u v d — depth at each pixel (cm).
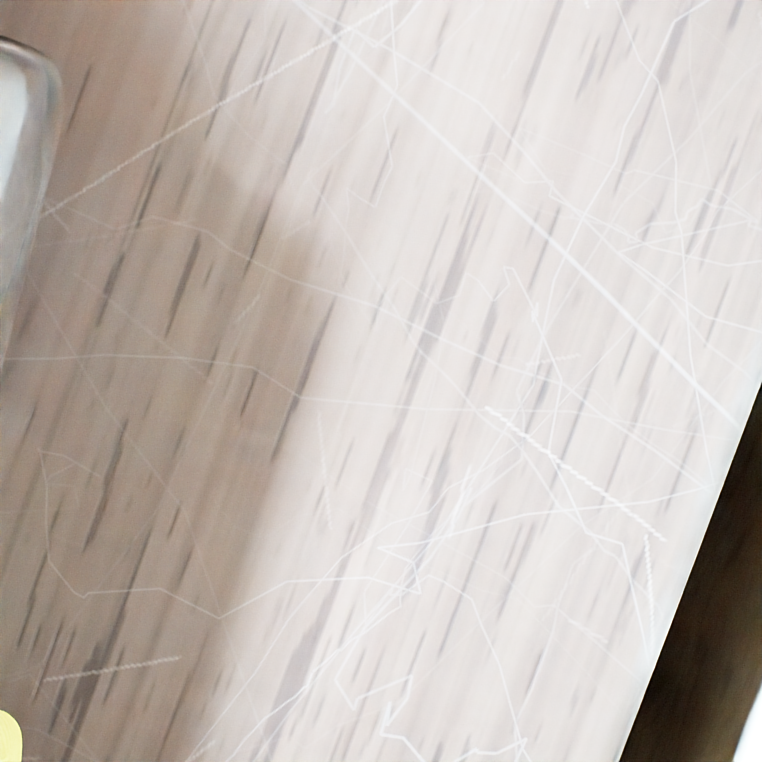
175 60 23.2
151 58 23.2
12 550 23.4
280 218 23.5
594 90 24.0
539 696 24.4
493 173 23.9
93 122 23.2
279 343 23.7
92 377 23.4
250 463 23.7
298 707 24.0
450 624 24.2
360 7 23.5
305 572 23.9
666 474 24.4
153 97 23.2
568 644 24.4
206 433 23.6
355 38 23.5
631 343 24.2
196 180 23.4
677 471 24.5
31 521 23.4
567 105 23.9
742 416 24.6
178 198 23.4
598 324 24.2
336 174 23.6
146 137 23.3
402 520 24.0
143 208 23.3
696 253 24.3
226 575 23.8
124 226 23.3
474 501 24.1
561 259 24.0
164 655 23.7
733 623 28.5
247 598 23.8
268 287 23.6
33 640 23.5
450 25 23.7
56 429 23.4
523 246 24.0
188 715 23.8
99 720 23.7
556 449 24.2
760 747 26.2
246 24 23.3
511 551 24.2
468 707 24.3
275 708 24.0
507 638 24.3
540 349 24.1
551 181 24.0
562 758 24.5
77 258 23.3
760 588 28.0
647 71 24.0
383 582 24.0
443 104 23.7
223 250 23.5
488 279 23.9
